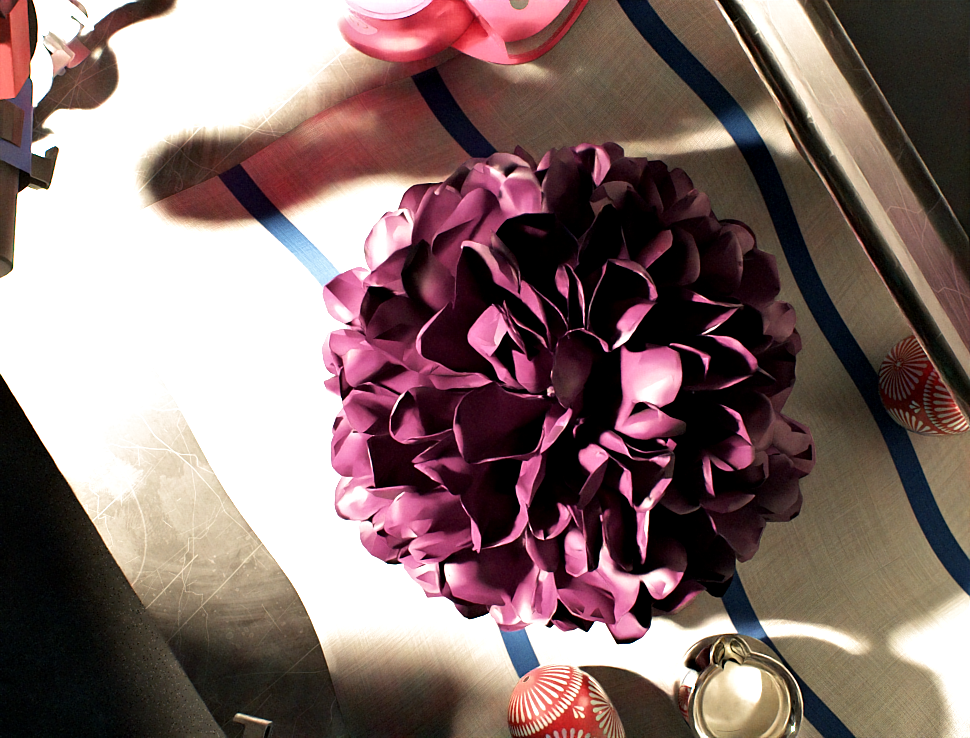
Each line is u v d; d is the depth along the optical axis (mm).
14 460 1915
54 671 1921
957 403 534
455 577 859
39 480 1916
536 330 822
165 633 1009
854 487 1010
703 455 830
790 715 931
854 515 1011
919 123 442
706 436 856
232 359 1005
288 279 1005
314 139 1002
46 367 1005
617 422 820
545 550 833
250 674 1010
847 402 1009
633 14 1003
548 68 1003
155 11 1001
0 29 587
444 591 866
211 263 1004
